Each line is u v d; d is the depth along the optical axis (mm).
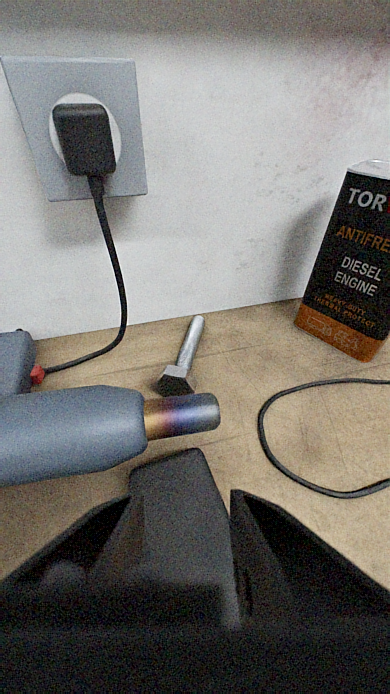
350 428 277
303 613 65
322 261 316
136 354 349
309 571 62
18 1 185
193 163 276
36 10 190
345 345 345
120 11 199
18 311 337
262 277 398
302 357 346
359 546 208
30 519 219
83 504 227
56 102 188
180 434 236
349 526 217
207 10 209
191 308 403
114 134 207
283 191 320
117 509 74
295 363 339
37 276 313
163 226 311
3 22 189
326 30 235
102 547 71
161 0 201
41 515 221
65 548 61
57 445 200
